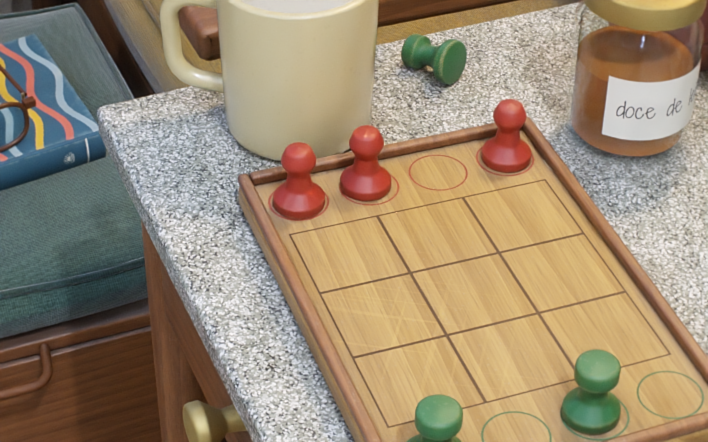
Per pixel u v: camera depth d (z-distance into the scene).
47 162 1.139
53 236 1.099
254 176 0.789
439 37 0.921
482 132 0.820
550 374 0.692
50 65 1.210
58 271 1.079
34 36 1.238
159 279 0.905
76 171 1.154
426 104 0.869
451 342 0.707
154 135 0.846
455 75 0.881
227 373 0.714
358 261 0.749
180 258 0.769
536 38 0.921
